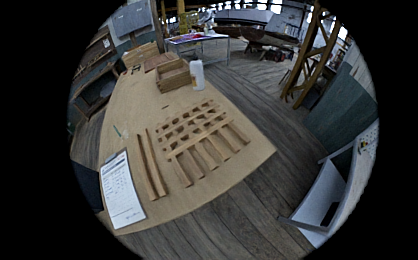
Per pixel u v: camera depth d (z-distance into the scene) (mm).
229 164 336
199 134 375
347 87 605
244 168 328
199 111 440
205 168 326
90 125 1289
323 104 1006
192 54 3178
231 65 2540
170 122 403
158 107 484
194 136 370
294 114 1569
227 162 340
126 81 706
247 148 371
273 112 1569
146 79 678
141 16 1037
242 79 2108
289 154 1156
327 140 1110
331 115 943
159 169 310
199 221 728
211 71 2295
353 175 302
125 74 825
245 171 322
